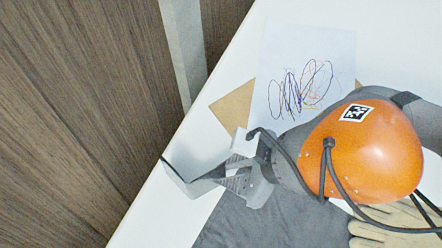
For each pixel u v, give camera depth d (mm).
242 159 760
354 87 943
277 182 676
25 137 617
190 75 1037
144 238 818
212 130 914
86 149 792
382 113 520
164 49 920
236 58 994
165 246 810
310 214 827
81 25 633
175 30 867
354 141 506
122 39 747
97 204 927
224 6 1160
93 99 744
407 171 495
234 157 778
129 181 1043
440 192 838
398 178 497
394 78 956
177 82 1061
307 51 990
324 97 935
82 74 685
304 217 825
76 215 862
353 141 507
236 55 998
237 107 932
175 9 820
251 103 935
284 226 819
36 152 655
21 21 523
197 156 889
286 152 587
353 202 536
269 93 945
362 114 524
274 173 642
